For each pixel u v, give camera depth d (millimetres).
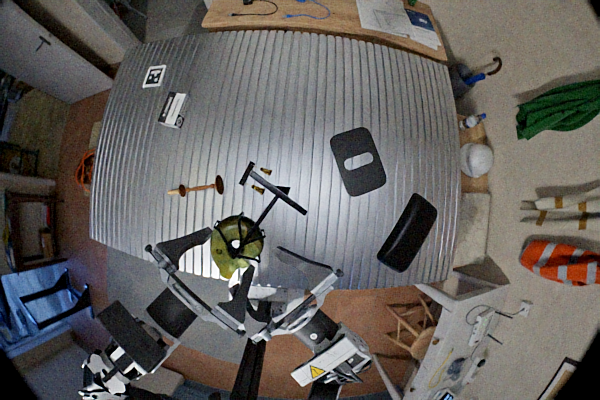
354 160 639
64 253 1281
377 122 655
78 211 1349
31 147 1388
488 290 654
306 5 713
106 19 897
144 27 1576
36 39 413
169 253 238
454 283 1161
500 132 905
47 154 1392
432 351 683
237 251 269
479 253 899
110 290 1280
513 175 792
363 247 623
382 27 699
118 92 650
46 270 1216
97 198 607
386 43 747
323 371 173
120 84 654
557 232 410
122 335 98
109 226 597
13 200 603
